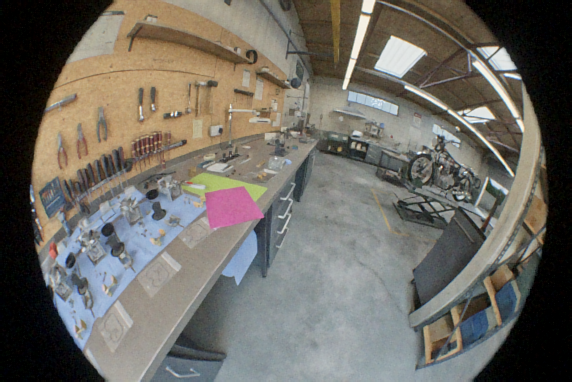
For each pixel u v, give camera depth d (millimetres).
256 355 602
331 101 5378
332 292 1123
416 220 2201
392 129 5075
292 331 802
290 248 1553
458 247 600
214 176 803
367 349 621
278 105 2494
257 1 738
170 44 404
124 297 150
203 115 1016
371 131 5172
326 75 4678
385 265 1386
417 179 2059
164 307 194
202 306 837
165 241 357
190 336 586
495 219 3036
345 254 1534
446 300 473
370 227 2001
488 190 3843
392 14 866
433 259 867
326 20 1762
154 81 471
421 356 373
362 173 4299
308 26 2109
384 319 832
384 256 1508
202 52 679
